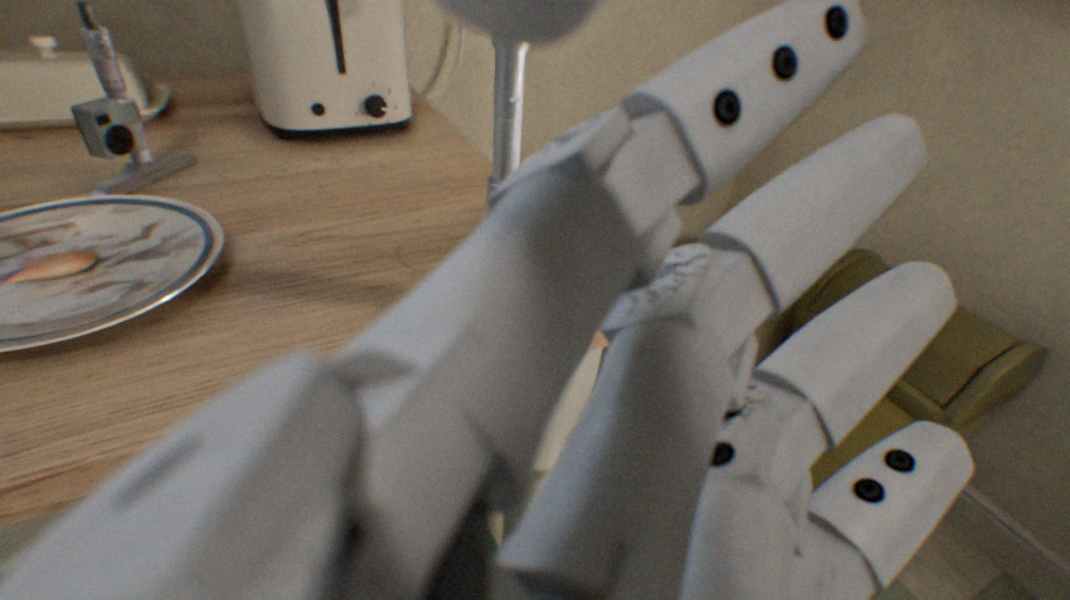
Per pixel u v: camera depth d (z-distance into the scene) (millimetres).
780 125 60
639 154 54
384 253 430
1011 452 1013
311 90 563
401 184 533
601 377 55
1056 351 919
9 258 378
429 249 440
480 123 1029
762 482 60
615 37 1059
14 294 348
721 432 67
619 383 52
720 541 56
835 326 72
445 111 985
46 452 264
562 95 1077
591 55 1057
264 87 565
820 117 1201
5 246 381
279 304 369
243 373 315
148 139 572
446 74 948
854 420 70
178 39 751
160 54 751
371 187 522
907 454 75
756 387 71
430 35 900
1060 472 952
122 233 414
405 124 638
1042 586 1003
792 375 69
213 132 601
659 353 53
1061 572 975
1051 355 926
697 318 56
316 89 565
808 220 65
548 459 499
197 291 373
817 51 60
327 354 333
